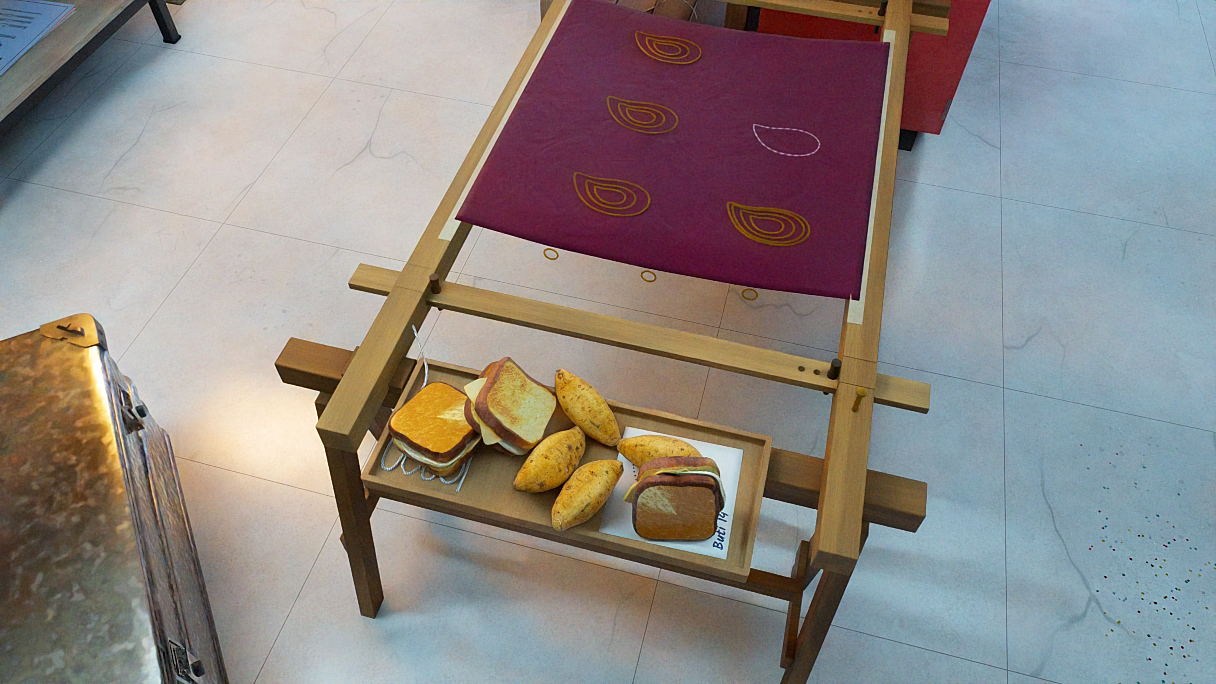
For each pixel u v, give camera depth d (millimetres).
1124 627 1548
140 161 2273
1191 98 2490
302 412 1804
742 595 1575
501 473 1075
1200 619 1558
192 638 1346
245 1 2737
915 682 1485
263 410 1806
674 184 1359
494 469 1078
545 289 2018
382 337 1156
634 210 1322
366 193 2209
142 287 2007
